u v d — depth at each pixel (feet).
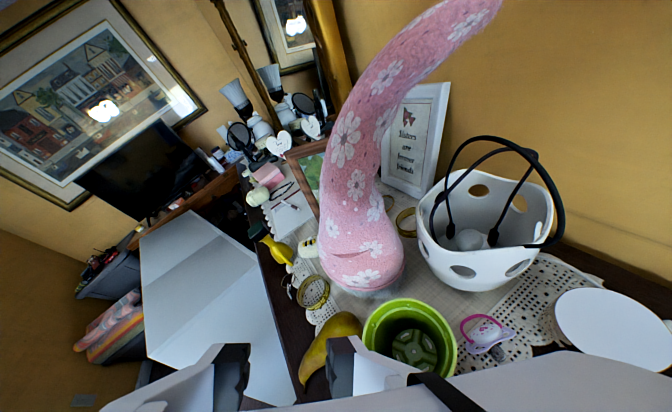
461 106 0.887
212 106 4.831
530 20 0.528
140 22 3.505
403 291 0.979
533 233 0.654
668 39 0.371
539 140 0.711
